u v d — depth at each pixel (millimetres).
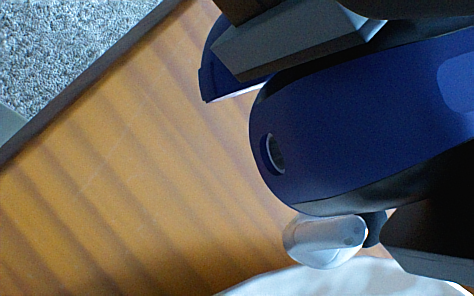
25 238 169
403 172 80
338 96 80
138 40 177
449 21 82
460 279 94
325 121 81
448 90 78
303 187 91
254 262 204
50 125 169
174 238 190
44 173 169
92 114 173
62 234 174
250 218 200
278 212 205
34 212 170
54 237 173
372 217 125
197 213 192
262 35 82
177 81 182
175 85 182
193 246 193
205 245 195
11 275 169
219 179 193
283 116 89
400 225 107
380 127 78
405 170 79
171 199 187
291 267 186
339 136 81
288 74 91
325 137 82
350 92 79
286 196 99
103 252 180
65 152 171
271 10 83
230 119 192
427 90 77
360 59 80
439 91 77
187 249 192
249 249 202
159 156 183
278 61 84
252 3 87
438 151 78
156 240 187
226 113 191
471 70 79
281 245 207
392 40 80
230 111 191
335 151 82
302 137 85
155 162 183
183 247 191
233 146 194
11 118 430
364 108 79
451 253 91
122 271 184
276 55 83
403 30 80
